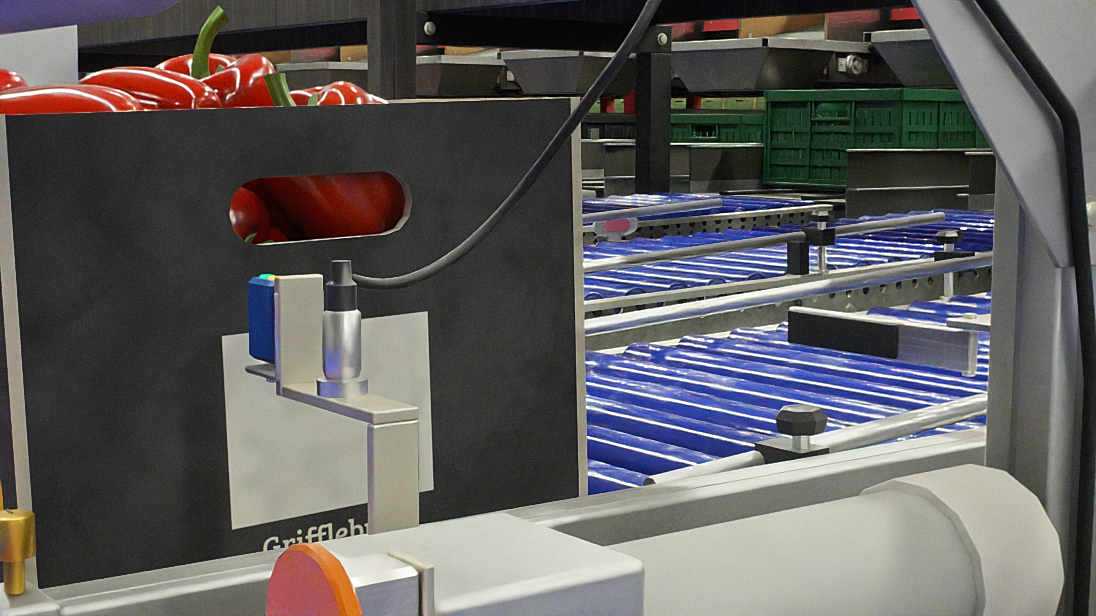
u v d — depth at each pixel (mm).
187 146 685
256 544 724
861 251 2162
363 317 746
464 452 789
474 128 774
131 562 688
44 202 650
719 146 3467
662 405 1165
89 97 704
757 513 787
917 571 590
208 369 701
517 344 802
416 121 754
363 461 754
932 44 3560
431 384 773
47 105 700
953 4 675
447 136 765
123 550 685
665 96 3429
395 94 3024
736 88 4111
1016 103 707
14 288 646
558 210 809
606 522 728
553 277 811
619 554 504
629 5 3405
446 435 781
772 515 595
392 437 579
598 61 4609
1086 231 734
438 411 777
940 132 3269
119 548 684
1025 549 623
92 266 665
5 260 642
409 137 752
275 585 421
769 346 1366
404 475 584
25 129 642
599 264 1761
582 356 827
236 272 705
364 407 582
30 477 657
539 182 800
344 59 6197
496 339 794
